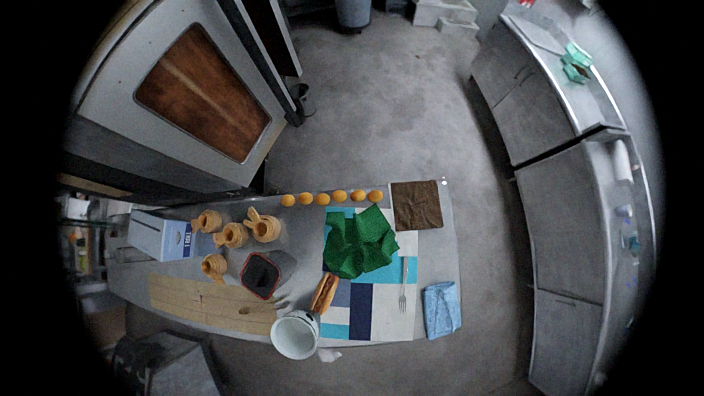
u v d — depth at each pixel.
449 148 1.596
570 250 0.845
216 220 0.568
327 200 0.573
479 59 1.411
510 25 0.869
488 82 1.413
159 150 0.296
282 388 1.178
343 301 0.542
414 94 1.724
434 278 0.551
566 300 0.806
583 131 0.641
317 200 0.570
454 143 1.606
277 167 1.597
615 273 0.462
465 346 1.236
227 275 0.563
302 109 1.564
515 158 1.335
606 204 0.551
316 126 1.669
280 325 0.475
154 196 0.630
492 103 1.454
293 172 1.583
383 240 0.536
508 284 1.331
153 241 0.428
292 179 1.570
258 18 0.489
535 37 0.815
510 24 0.866
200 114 0.375
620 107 0.516
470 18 1.776
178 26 0.186
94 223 0.542
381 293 0.545
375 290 0.547
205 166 0.463
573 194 0.805
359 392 1.175
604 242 0.545
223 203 0.618
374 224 0.578
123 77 0.141
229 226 0.538
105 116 0.138
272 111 0.643
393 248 0.569
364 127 1.654
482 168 1.552
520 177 1.317
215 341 1.267
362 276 0.557
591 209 0.665
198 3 0.187
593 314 0.540
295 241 0.585
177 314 0.523
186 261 0.573
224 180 0.604
